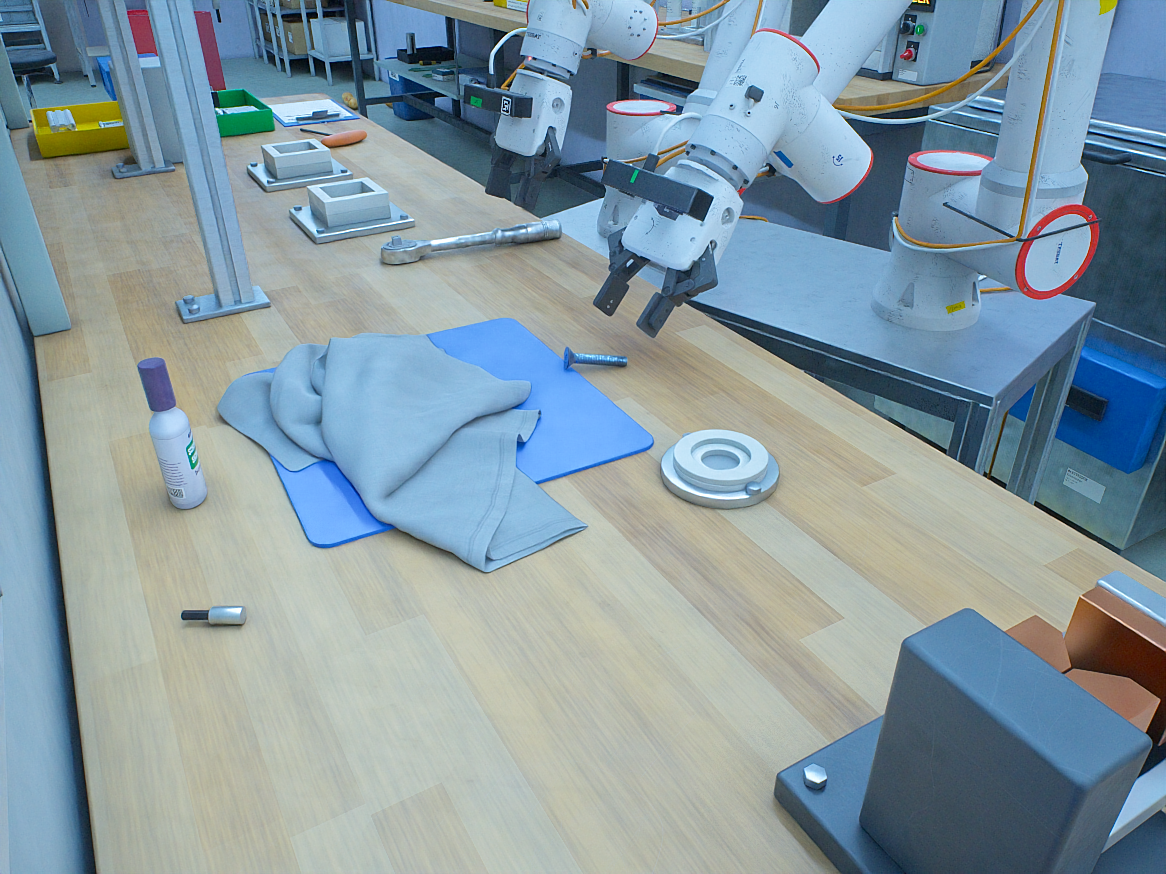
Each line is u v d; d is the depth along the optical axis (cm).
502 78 384.8
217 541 69.5
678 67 266.6
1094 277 179.7
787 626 61.1
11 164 93.3
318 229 128.1
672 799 49.5
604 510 72.7
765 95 89.1
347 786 50.4
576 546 68.7
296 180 152.1
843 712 54.7
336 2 762.9
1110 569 66.0
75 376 93.4
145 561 67.5
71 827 48.5
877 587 64.4
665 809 49.0
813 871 45.9
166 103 161.4
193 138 97.2
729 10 137.4
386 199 132.9
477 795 49.8
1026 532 69.8
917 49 225.1
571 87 469.3
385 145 177.6
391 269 119.3
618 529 70.5
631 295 111.1
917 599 63.3
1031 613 62.0
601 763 51.6
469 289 113.1
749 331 128.7
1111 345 180.3
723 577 65.5
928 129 204.4
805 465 78.1
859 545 68.6
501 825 48.2
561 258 122.5
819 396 88.7
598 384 91.2
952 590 64.1
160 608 63.0
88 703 55.7
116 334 102.2
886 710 41.4
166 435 69.3
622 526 70.8
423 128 578.7
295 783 50.6
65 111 183.6
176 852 47.0
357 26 703.4
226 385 91.5
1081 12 92.6
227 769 51.4
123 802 49.6
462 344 98.6
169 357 97.1
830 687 56.4
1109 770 33.4
